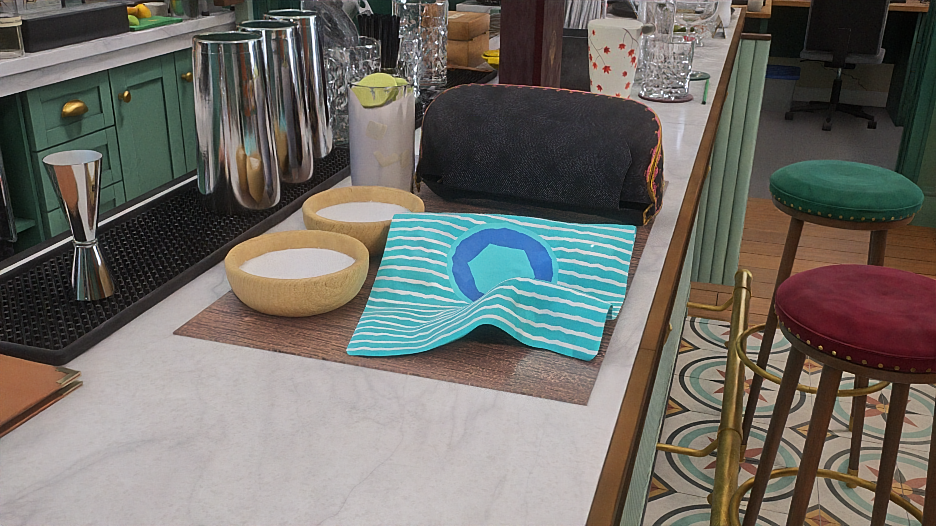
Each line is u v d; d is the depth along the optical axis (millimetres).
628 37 1435
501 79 1392
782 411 1753
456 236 827
